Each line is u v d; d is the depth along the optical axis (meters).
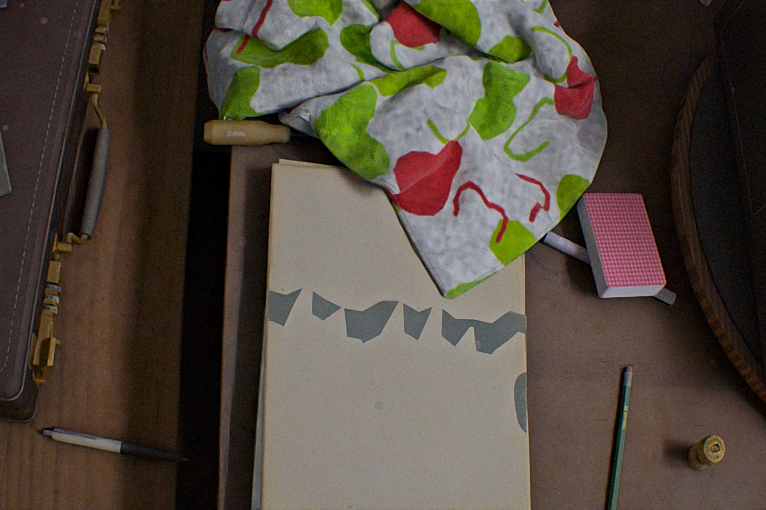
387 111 0.834
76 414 0.853
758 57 0.858
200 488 1.593
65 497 0.827
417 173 0.821
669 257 0.906
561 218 0.892
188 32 1.003
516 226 0.851
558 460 0.819
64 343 0.872
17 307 0.776
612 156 0.930
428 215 0.835
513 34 0.893
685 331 0.883
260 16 0.868
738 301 0.859
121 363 0.877
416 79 0.861
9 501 0.815
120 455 0.849
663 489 0.828
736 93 0.899
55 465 0.834
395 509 0.757
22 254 0.791
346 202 0.836
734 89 0.902
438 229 0.831
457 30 0.886
